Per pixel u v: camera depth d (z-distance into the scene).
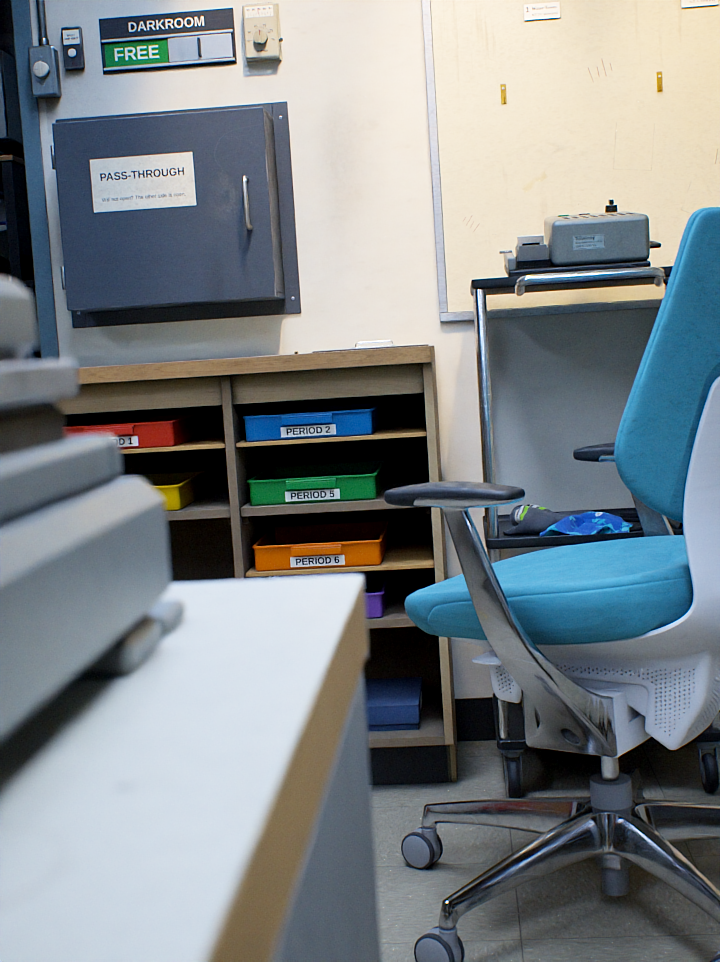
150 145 2.822
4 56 4.709
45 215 2.997
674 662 1.936
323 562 2.706
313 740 0.388
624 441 1.801
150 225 2.839
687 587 1.854
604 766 2.096
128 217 2.840
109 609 0.393
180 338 3.011
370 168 2.943
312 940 0.362
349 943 0.454
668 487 1.826
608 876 2.105
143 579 0.436
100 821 0.295
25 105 2.975
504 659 1.858
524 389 2.966
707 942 1.977
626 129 2.881
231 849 0.273
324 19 2.918
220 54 2.934
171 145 2.819
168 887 0.255
